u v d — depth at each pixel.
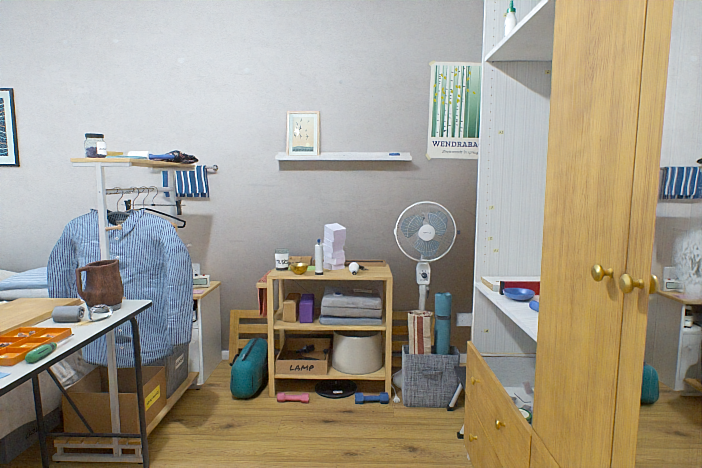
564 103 1.055
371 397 2.550
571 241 1.016
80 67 2.972
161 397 2.256
